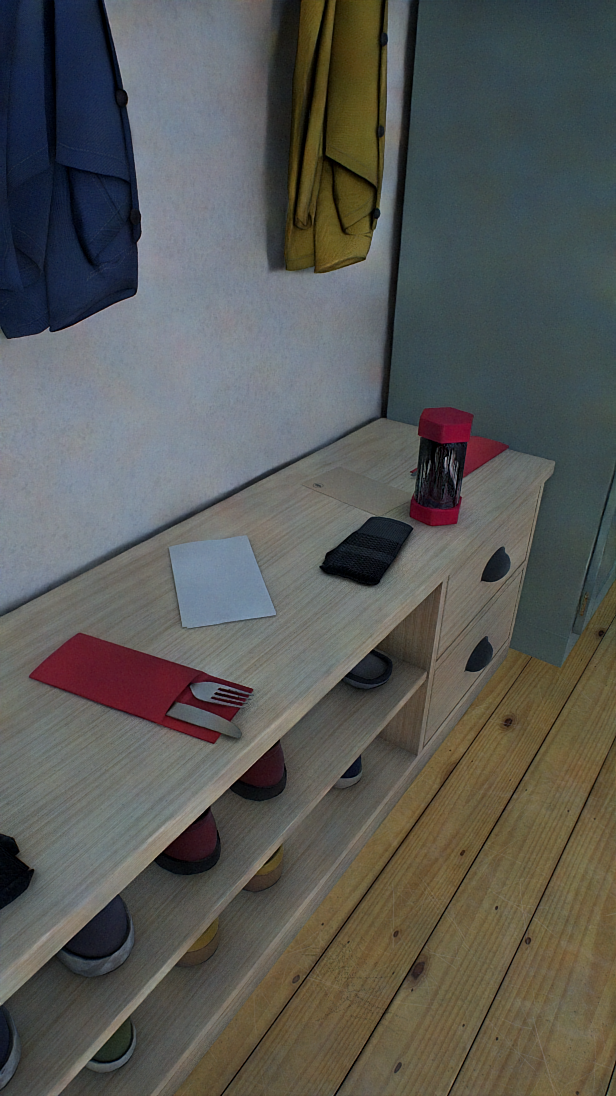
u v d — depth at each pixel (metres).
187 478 1.049
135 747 0.643
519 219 1.146
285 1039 0.838
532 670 1.452
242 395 1.093
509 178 1.128
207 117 0.862
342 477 1.171
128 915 0.680
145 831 0.564
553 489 1.306
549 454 1.282
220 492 1.125
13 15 0.532
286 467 1.208
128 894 0.737
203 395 1.020
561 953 0.935
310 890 0.945
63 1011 0.633
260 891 0.942
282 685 0.721
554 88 1.038
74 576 0.926
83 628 0.799
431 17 1.096
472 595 1.122
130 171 0.670
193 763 0.627
